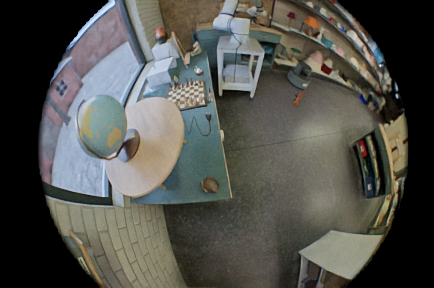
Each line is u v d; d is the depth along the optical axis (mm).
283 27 952
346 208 868
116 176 315
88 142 146
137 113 415
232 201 1026
